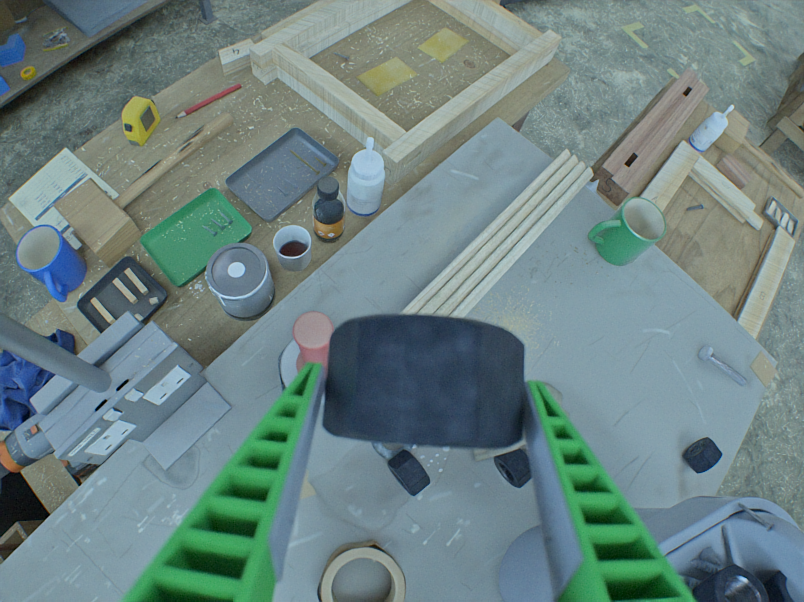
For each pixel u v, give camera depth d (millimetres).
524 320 717
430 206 772
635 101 2160
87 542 533
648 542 82
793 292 1869
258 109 894
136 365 394
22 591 496
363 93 938
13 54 1541
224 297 655
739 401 711
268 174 840
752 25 2702
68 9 1676
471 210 778
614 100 2139
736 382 714
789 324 1802
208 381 630
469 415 105
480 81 894
